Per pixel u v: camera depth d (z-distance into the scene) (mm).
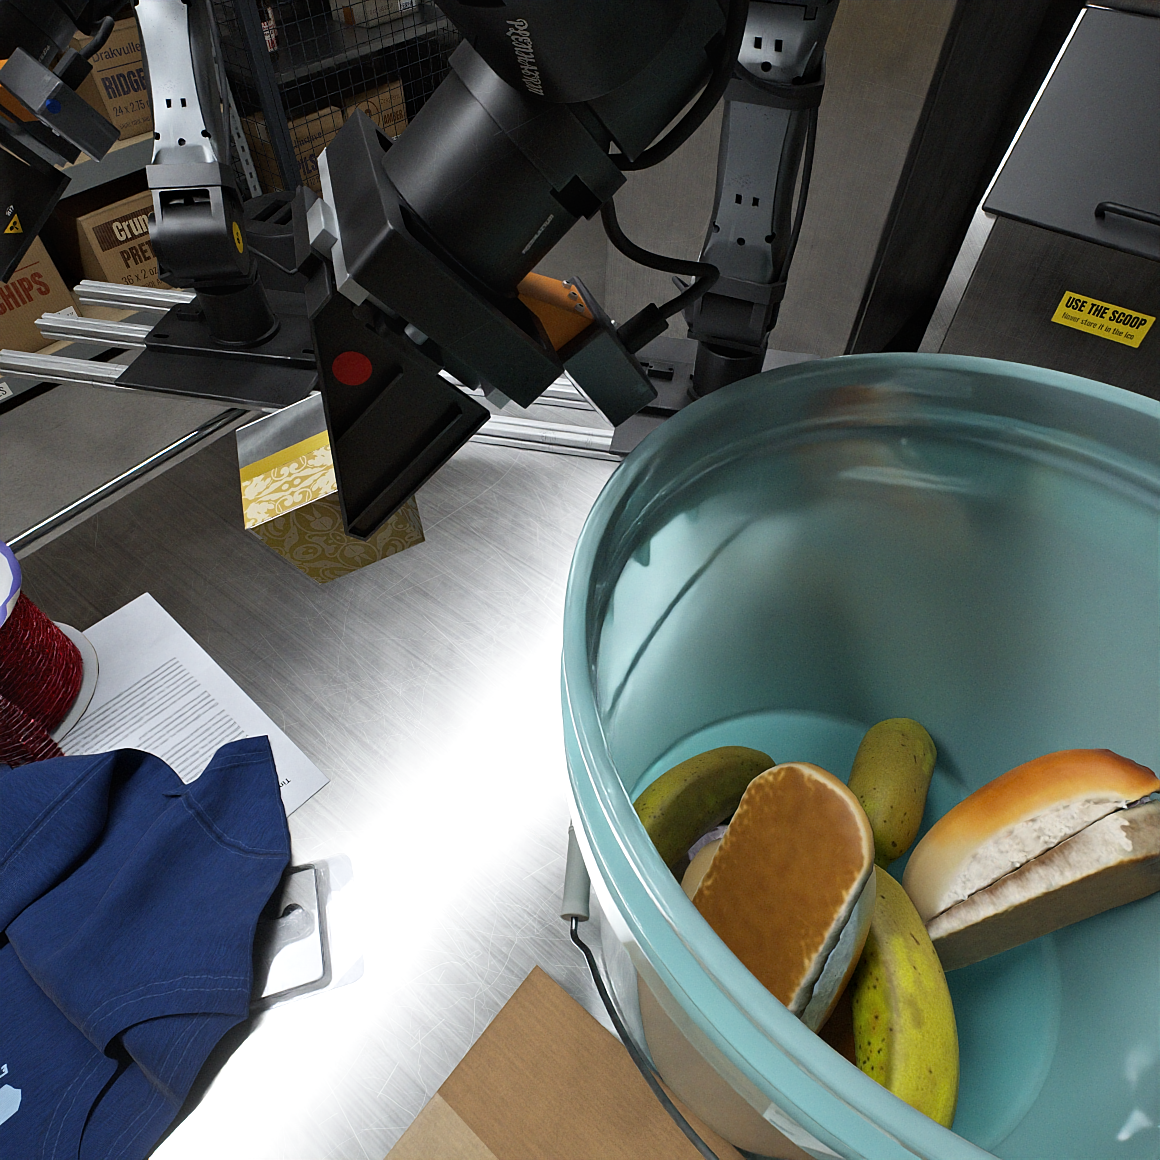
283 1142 385
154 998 401
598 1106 392
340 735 528
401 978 433
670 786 443
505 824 490
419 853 477
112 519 655
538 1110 391
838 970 313
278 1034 415
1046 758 374
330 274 220
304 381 737
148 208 2190
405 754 520
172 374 742
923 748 441
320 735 528
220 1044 411
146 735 526
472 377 269
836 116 1492
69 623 586
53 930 434
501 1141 382
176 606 597
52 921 438
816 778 312
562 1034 412
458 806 497
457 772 512
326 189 250
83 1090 394
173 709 539
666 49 207
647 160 245
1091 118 1279
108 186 2200
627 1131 386
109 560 626
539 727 534
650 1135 385
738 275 573
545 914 455
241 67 2235
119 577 615
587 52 173
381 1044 412
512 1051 407
